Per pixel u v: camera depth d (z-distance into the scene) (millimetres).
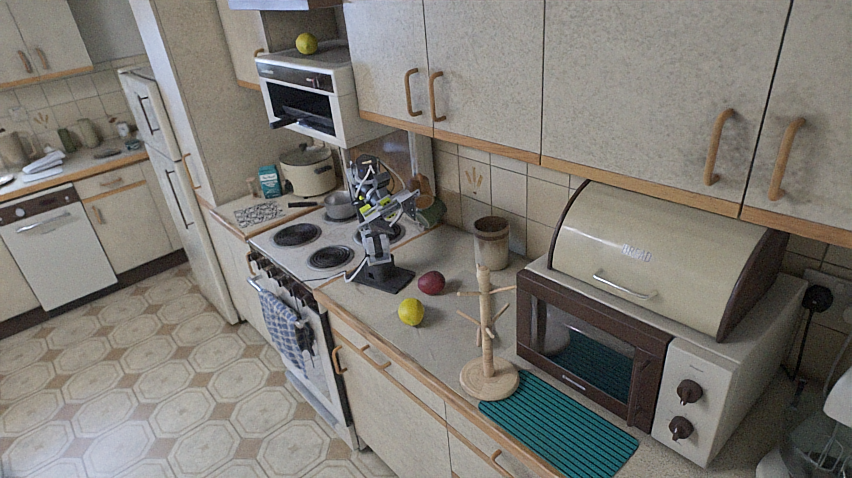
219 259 2802
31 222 3055
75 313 3397
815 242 1050
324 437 2293
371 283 1688
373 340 1478
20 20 2938
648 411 1047
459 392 1253
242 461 2230
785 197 781
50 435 2485
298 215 2245
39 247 3124
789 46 703
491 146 1217
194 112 2205
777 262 1007
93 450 2375
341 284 1722
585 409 1163
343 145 1631
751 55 742
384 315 1550
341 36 2076
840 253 1024
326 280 1781
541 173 1540
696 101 825
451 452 1465
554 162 1092
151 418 2508
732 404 947
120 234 3418
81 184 3176
